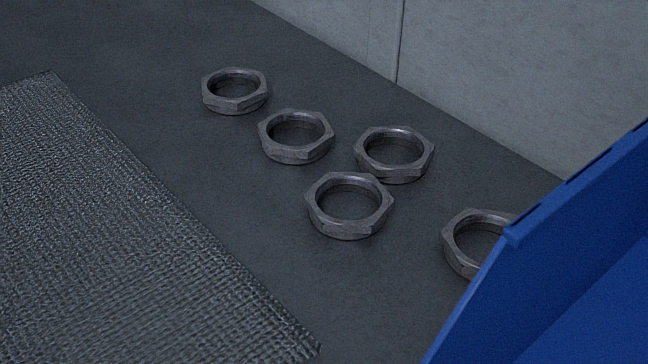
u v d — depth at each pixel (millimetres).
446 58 493
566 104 424
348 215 406
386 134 458
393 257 378
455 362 250
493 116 479
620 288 356
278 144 440
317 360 322
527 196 421
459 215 386
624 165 275
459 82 492
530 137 460
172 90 519
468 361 261
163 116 490
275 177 434
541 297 291
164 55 564
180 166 443
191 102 506
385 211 389
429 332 336
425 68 515
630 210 327
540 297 290
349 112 497
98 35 592
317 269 370
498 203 416
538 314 303
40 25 606
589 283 348
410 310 347
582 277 328
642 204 340
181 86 524
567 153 440
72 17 620
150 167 441
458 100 501
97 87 522
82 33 595
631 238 365
